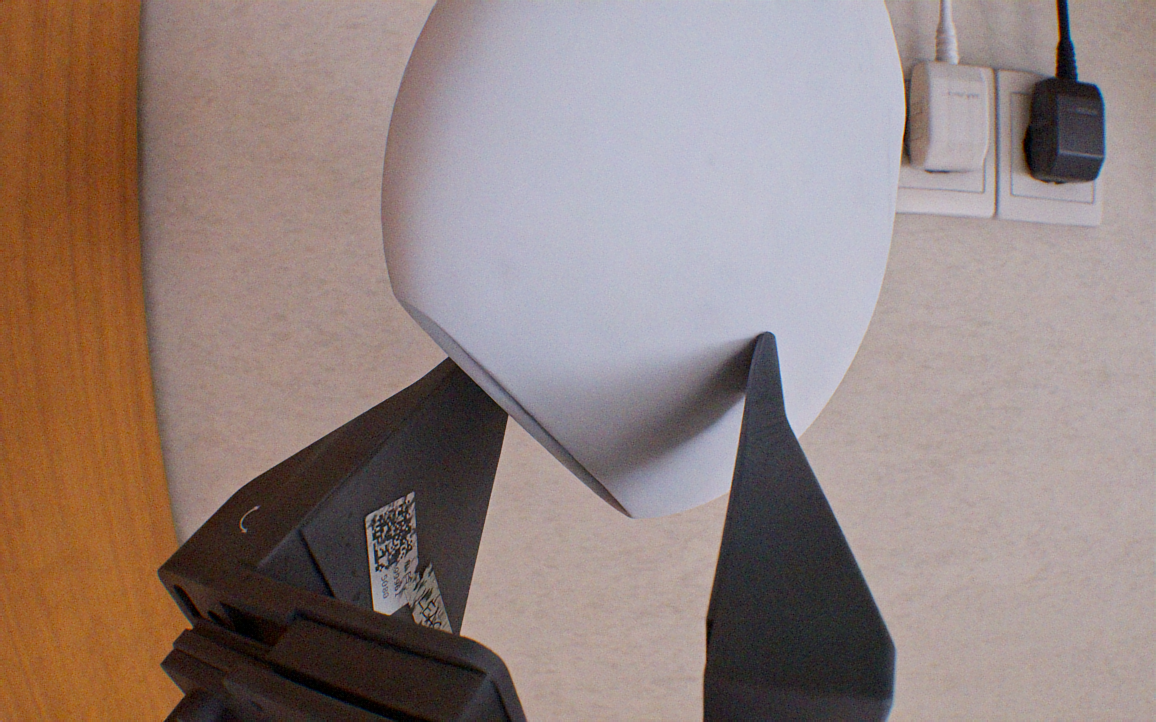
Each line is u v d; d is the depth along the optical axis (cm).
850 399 35.0
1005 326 33.6
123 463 33.6
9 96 23.8
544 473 37.0
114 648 31.5
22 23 23.7
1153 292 32.4
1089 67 30.3
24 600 25.4
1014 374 34.1
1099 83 30.4
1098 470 34.7
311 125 34.2
